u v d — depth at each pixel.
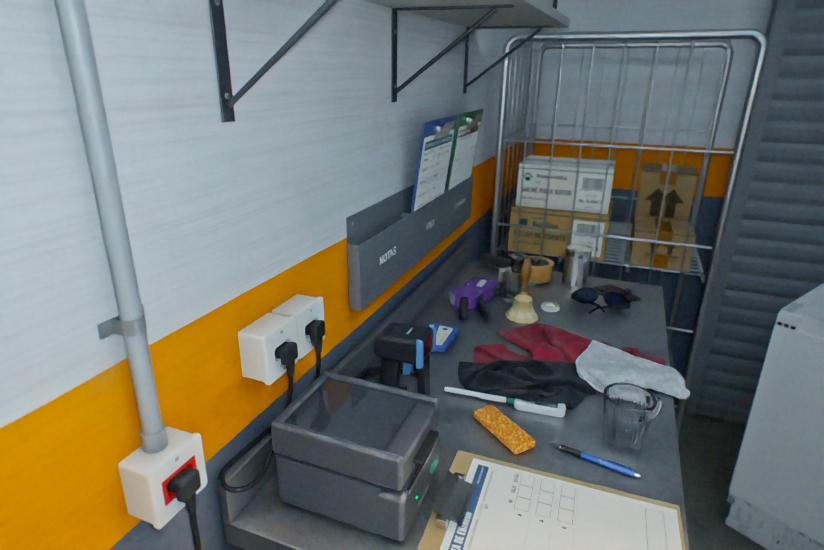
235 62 0.648
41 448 0.489
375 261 1.051
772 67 1.972
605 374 1.045
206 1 0.593
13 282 0.445
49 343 0.481
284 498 0.766
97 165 0.476
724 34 1.466
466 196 1.601
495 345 1.197
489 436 0.923
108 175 0.482
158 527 0.578
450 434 0.926
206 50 0.602
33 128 0.442
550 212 1.842
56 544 0.518
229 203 0.673
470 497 0.782
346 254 0.988
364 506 0.709
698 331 1.742
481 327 1.312
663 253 1.752
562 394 1.026
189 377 0.652
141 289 0.566
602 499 0.787
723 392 2.426
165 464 0.573
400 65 1.090
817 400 1.588
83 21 0.442
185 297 0.626
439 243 1.420
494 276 1.637
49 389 0.488
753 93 1.483
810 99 2.003
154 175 0.560
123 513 0.588
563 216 1.830
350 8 0.877
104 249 0.518
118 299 0.522
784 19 1.916
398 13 1.047
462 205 1.574
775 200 2.138
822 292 1.758
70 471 0.520
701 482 2.084
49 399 0.489
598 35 1.578
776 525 1.758
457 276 1.634
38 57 0.438
